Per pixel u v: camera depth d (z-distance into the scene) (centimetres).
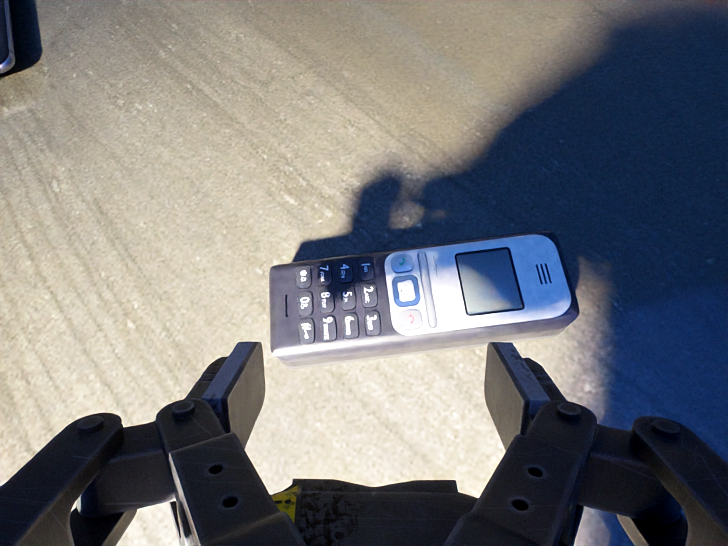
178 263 25.7
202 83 31.0
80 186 28.5
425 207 25.8
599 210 24.8
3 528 7.6
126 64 32.4
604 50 29.2
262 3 33.7
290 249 25.5
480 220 25.2
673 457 9.2
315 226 25.9
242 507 7.4
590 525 19.2
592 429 10.1
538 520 7.1
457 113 28.2
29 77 32.7
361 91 29.5
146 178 28.3
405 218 25.6
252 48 31.9
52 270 26.3
